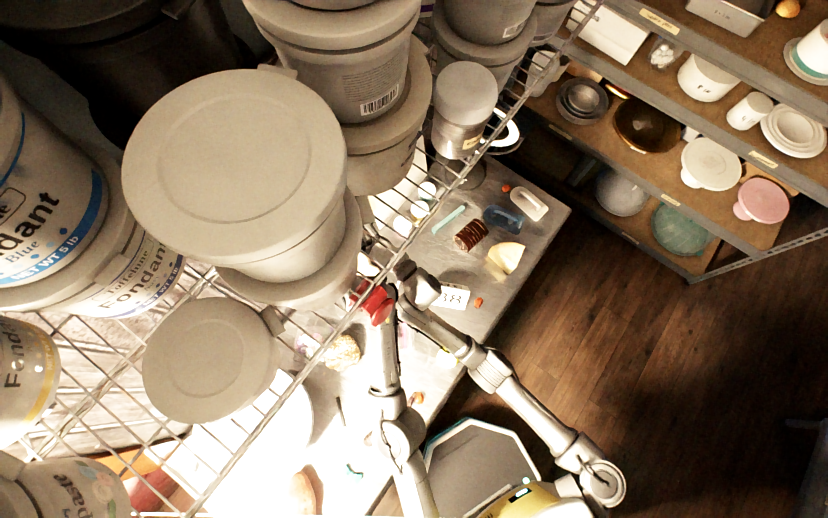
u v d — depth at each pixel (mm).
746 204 1853
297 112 295
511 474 1834
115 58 295
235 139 286
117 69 311
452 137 532
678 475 2107
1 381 386
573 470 1035
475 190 1585
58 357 462
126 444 998
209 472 1083
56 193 315
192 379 385
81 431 813
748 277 2494
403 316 1036
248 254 259
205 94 295
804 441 2197
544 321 2333
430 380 1344
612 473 1003
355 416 1296
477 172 1588
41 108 426
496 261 1475
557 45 1727
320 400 1305
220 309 406
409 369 1352
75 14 267
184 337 397
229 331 401
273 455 1104
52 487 348
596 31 1617
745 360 2324
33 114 306
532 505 1030
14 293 348
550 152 2335
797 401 2265
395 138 423
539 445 2117
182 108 290
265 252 263
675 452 2143
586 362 2271
